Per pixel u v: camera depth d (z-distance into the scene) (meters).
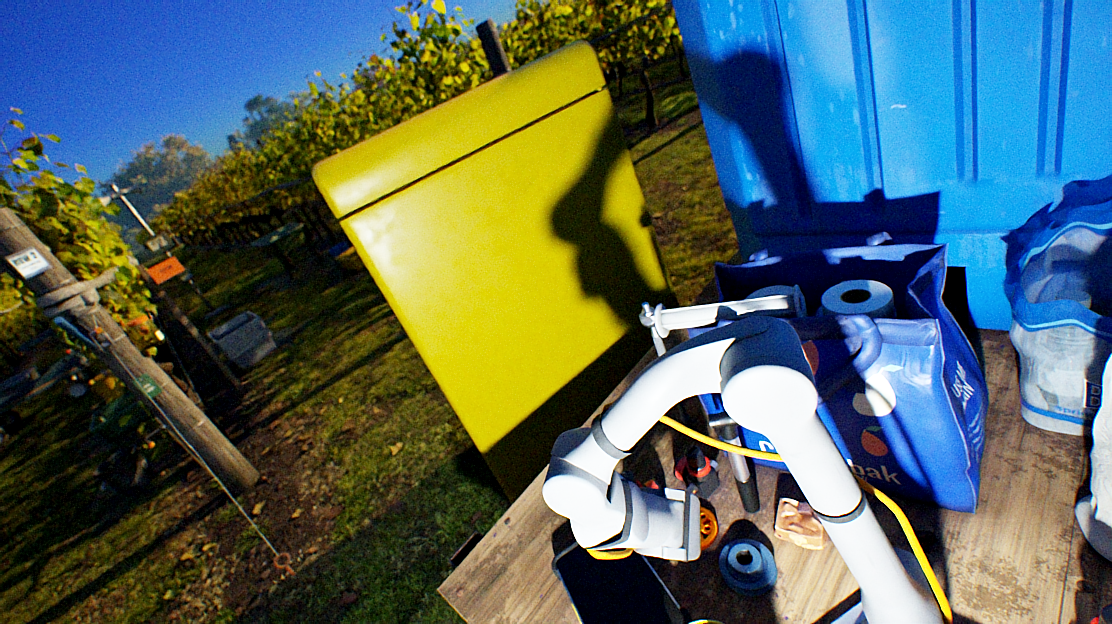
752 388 0.365
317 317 4.911
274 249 6.952
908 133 0.795
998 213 0.777
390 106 4.557
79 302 2.072
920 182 0.823
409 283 1.322
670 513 0.619
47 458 4.506
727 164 1.096
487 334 1.442
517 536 0.942
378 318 4.140
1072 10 0.609
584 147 1.387
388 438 2.520
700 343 0.410
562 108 1.380
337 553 1.897
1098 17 0.599
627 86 10.142
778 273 0.830
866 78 0.800
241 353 4.363
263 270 8.916
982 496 0.683
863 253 0.760
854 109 0.826
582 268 1.490
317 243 8.846
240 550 2.184
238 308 6.893
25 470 4.469
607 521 0.510
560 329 1.522
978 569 0.616
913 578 0.502
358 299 4.884
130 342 2.239
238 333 4.335
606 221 1.474
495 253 1.382
